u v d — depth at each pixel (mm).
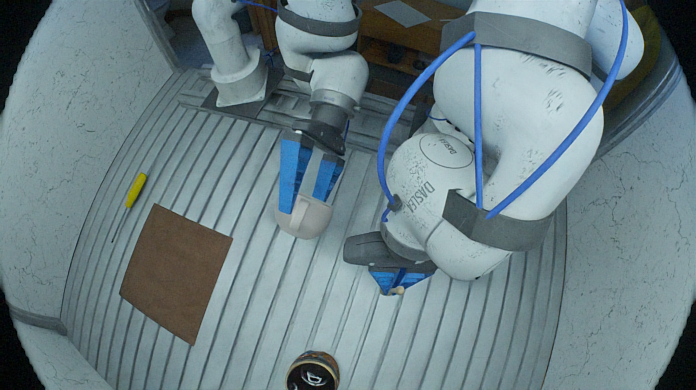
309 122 335
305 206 337
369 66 1692
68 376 245
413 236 213
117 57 463
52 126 331
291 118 579
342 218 540
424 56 1672
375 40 1742
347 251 295
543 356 429
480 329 461
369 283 494
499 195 130
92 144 487
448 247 165
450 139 192
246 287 483
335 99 364
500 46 111
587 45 89
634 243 299
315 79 385
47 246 369
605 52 134
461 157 179
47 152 335
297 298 481
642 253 270
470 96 136
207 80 673
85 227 504
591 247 431
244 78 526
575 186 542
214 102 591
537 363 425
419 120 579
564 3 82
